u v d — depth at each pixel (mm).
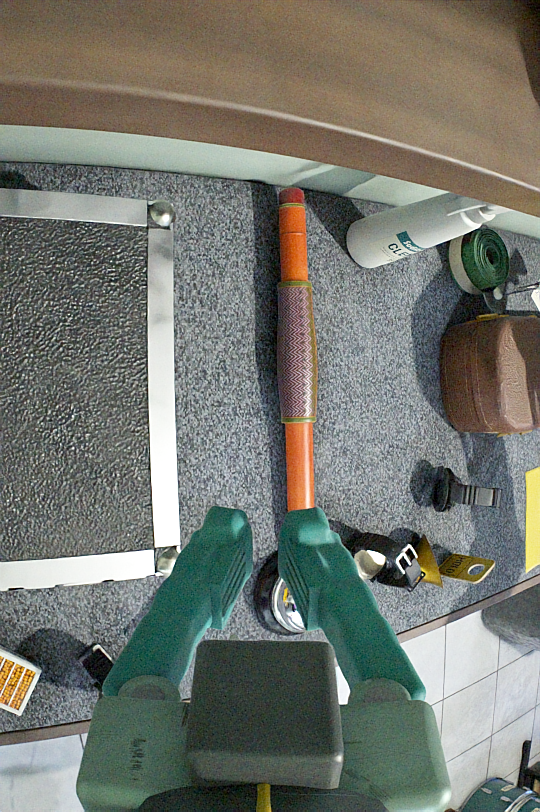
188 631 187
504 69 190
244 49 133
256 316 655
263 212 665
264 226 665
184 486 604
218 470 624
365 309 733
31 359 398
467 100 176
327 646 134
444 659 1909
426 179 184
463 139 173
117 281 433
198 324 620
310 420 639
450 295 813
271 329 664
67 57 111
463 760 1973
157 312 447
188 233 618
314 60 144
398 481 749
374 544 666
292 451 642
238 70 132
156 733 130
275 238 672
